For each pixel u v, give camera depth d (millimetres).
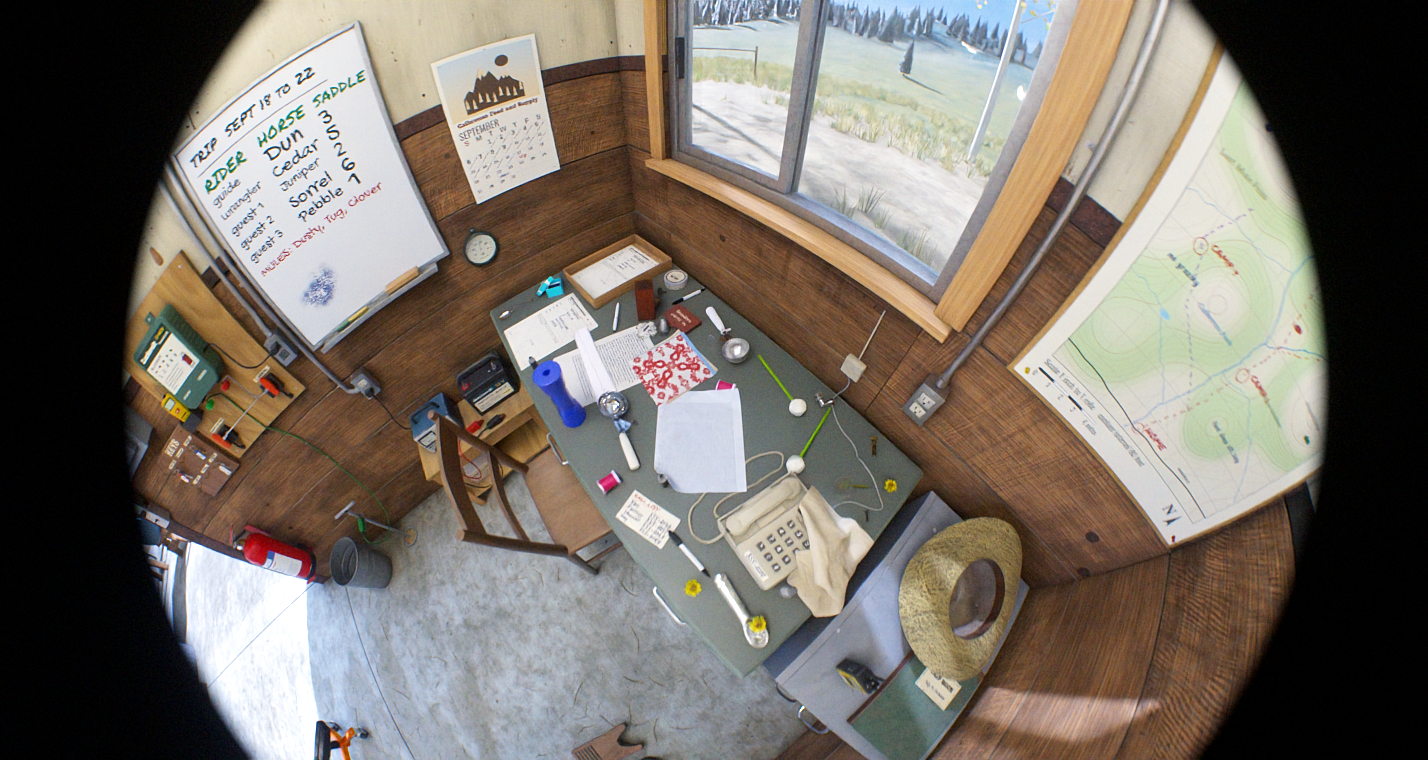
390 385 909
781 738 900
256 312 381
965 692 477
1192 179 115
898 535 752
